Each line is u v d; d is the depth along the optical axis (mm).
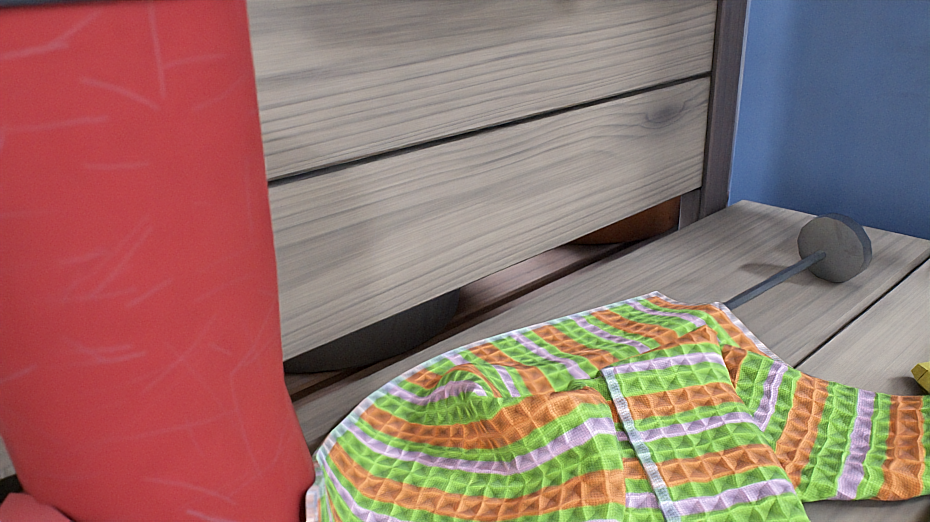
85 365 149
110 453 160
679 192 559
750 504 260
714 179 579
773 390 326
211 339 167
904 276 462
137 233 146
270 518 201
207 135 154
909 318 403
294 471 212
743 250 506
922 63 497
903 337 384
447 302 699
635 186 516
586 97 452
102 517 166
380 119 352
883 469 271
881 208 547
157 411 162
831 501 274
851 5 520
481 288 793
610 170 491
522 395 338
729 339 374
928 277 450
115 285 146
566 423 270
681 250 512
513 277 816
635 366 333
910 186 527
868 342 381
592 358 361
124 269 146
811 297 433
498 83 398
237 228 167
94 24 129
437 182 388
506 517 267
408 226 383
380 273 379
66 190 134
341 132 339
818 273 455
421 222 388
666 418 307
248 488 190
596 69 451
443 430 322
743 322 409
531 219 449
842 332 393
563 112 448
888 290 447
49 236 137
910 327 394
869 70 524
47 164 131
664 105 513
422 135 372
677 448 291
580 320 416
